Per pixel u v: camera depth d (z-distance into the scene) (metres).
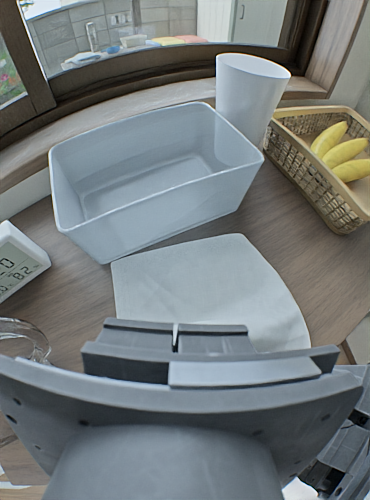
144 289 0.215
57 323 0.208
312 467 0.071
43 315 0.212
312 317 0.202
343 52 0.212
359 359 0.803
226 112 0.210
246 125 0.213
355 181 0.275
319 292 0.212
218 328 0.069
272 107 0.187
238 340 0.065
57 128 0.243
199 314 0.201
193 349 0.060
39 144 0.231
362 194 0.263
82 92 0.254
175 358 0.051
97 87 0.259
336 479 0.051
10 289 0.210
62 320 0.210
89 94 0.250
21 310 0.213
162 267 0.220
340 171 0.247
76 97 0.250
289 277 0.222
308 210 0.258
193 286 0.204
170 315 0.202
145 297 0.212
